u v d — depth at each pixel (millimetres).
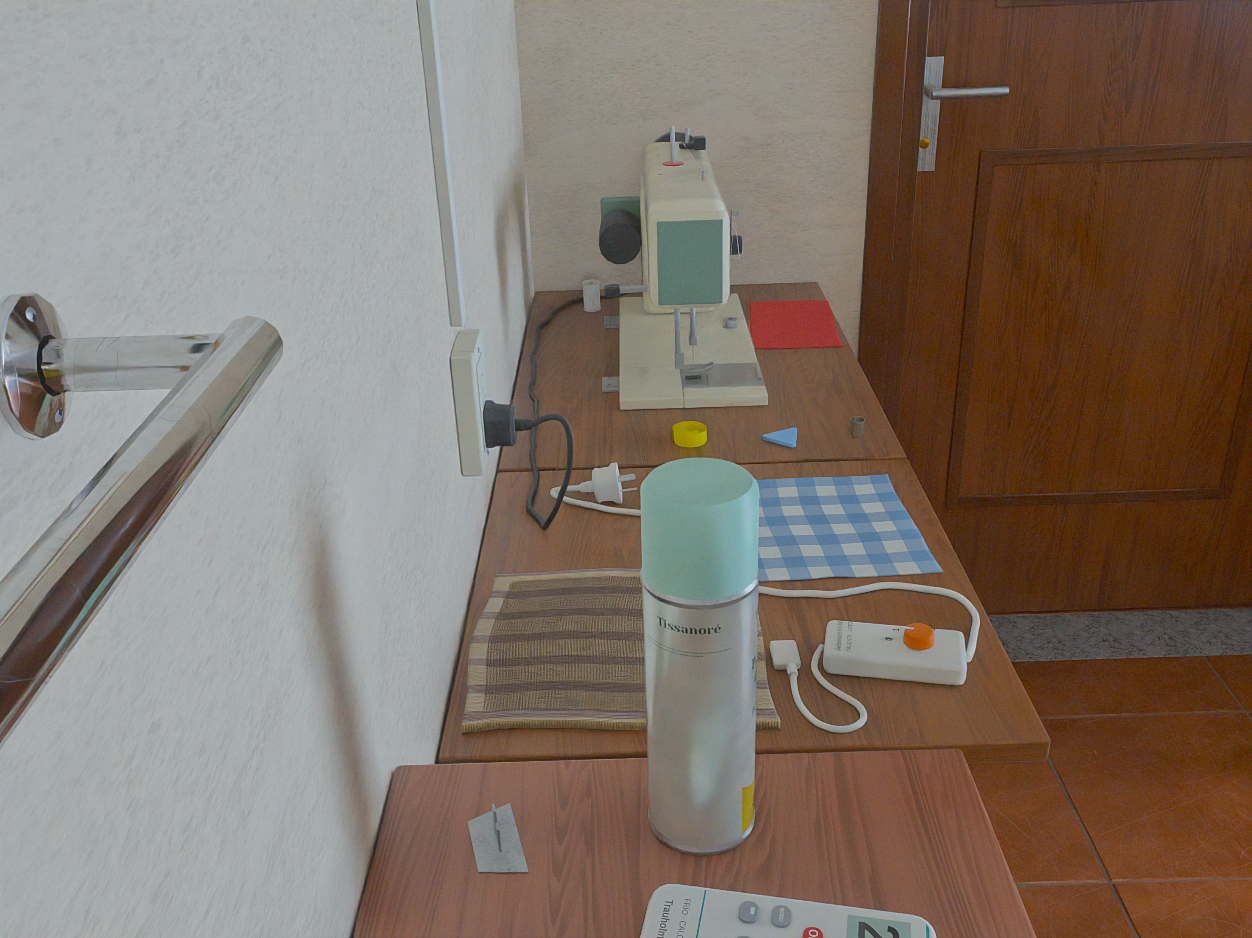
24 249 301
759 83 1739
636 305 1732
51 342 297
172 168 401
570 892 622
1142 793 1880
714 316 1676
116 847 342
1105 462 2194
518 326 1602
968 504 2226
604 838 656
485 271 1257
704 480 572
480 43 1279
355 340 658
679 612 574
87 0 342
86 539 204
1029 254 2014
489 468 1237
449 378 988
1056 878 1727
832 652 924
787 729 875
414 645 799
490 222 1317
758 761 710
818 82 1739
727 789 625
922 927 567
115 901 341
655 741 624
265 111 507
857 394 1441
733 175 1800
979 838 647
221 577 435
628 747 863
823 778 694
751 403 1417
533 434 1354
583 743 868
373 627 679
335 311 616
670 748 616
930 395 2130
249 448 472
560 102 1750
